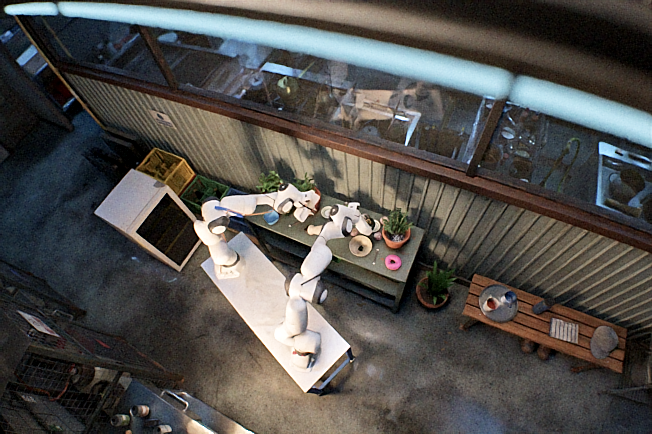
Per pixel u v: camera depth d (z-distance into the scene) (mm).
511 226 1978
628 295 2010
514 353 2630
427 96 4129
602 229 1615
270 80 3081
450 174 1836
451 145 2994
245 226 3071
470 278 2821
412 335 2778
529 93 280
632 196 2303
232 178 3253
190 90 2347
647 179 2526
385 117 2561
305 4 304
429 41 277
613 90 236
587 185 2627
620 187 2322
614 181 2389
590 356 2158
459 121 3888
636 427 2211
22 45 3990
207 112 2399
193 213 3423
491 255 2368
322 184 2575
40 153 4276
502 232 2074
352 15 289
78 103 4726
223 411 2594
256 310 2207
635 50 216
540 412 2391
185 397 2465
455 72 297
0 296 1751
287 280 1631
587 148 3564
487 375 2570
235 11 335
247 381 2698
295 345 1734
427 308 2876
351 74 4443
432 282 2660
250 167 2847
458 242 2419
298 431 2488
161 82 2431
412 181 2034
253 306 2222
